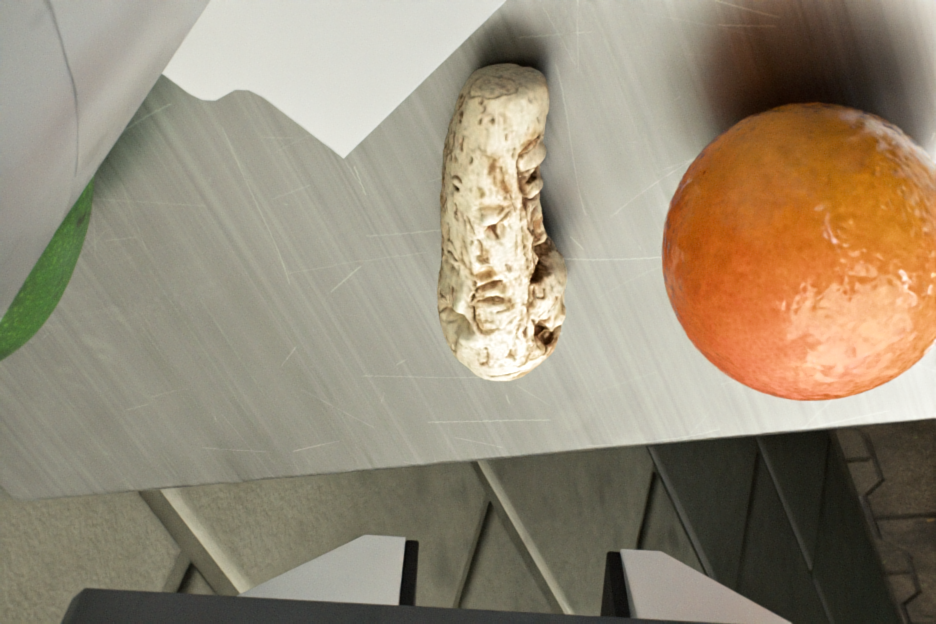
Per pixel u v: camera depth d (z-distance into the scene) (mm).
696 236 301
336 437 451
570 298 388
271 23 255
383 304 406
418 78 255
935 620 1818
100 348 449
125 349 446
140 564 585
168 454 478
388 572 208
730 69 328
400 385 427
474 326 359
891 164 294
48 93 136
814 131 297
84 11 141
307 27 253
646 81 336
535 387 414
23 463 501
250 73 263
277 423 453
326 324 417
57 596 542
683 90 335
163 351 443
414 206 379
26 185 136
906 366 304
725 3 317
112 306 434
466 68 345
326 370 431
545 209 369
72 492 506
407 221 383
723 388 397
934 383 377
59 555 546
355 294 406
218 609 168
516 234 345
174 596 169
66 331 447
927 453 1626
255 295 416
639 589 207
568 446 428
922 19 309
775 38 320
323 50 256
